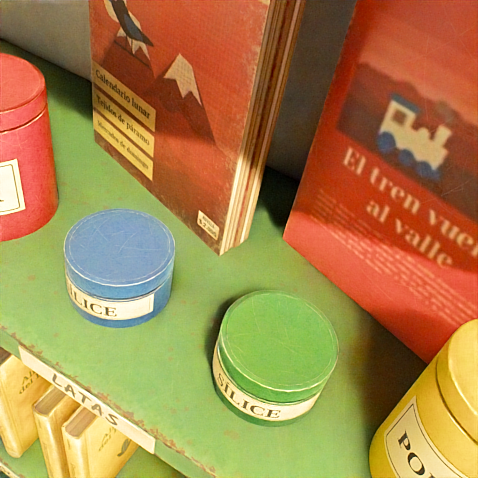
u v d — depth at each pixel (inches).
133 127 19.10
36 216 17.35
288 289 17.74
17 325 15.01
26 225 17.23
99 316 15.06
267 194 21.33
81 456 20.06
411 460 11.66
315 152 16.52
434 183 13.72
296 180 22.36
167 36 15.46
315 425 14.28
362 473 13.52
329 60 19.01
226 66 14.09
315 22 18.49
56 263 16.90
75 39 24.98
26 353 14.68
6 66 15.96
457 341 10.88
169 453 13.59
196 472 13.36
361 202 15.88
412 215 14.64
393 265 15.89
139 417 13.62
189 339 15.62
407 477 11.93
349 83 14.53
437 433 10.74
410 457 11.68
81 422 19.55
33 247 17.23
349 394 15.16
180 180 18.17
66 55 25.91
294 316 14.35
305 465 13.43
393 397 15.33
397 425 12.30
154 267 14.80
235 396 13.49
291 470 13.27
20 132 14.92
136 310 15.04
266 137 15.73
